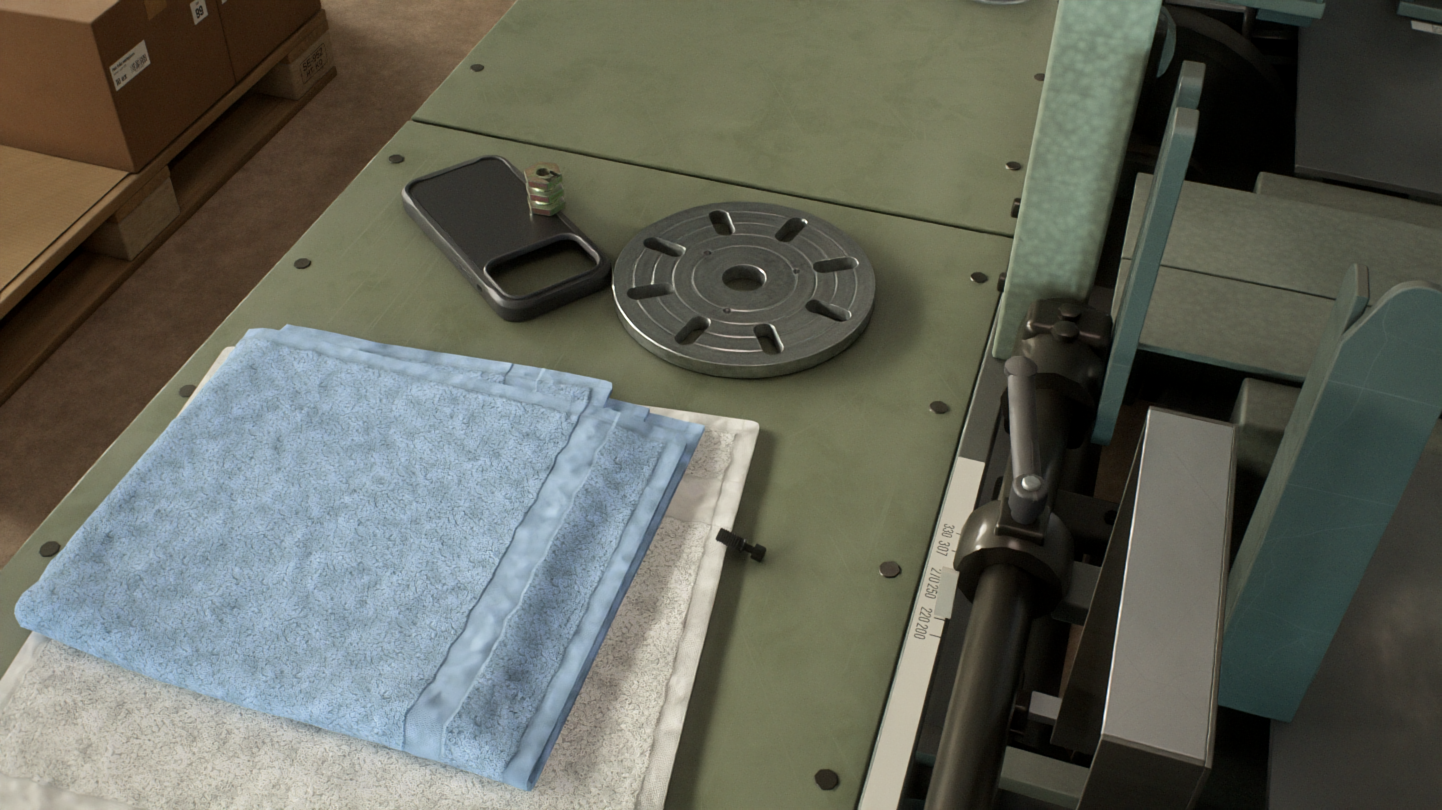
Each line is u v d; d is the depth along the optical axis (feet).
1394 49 3.543
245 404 2.470
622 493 2.340
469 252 2.833
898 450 2.476
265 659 2.066
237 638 2.096
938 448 2.480
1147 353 3.446
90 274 7.493
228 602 2.146
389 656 2.071
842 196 3.052
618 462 2.383
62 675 2.099
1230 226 2.975
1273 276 2.849
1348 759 2.012
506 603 2.142
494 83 3.396
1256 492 2.662
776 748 2.028
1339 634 2.180
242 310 2.757
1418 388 1.615
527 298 2.719
